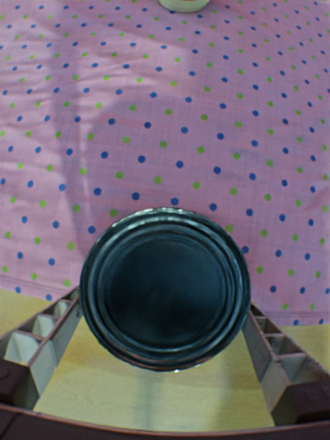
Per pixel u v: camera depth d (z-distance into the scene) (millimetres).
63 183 142
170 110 149
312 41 162
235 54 155
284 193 151
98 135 145
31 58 145
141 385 139
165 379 141
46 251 140
